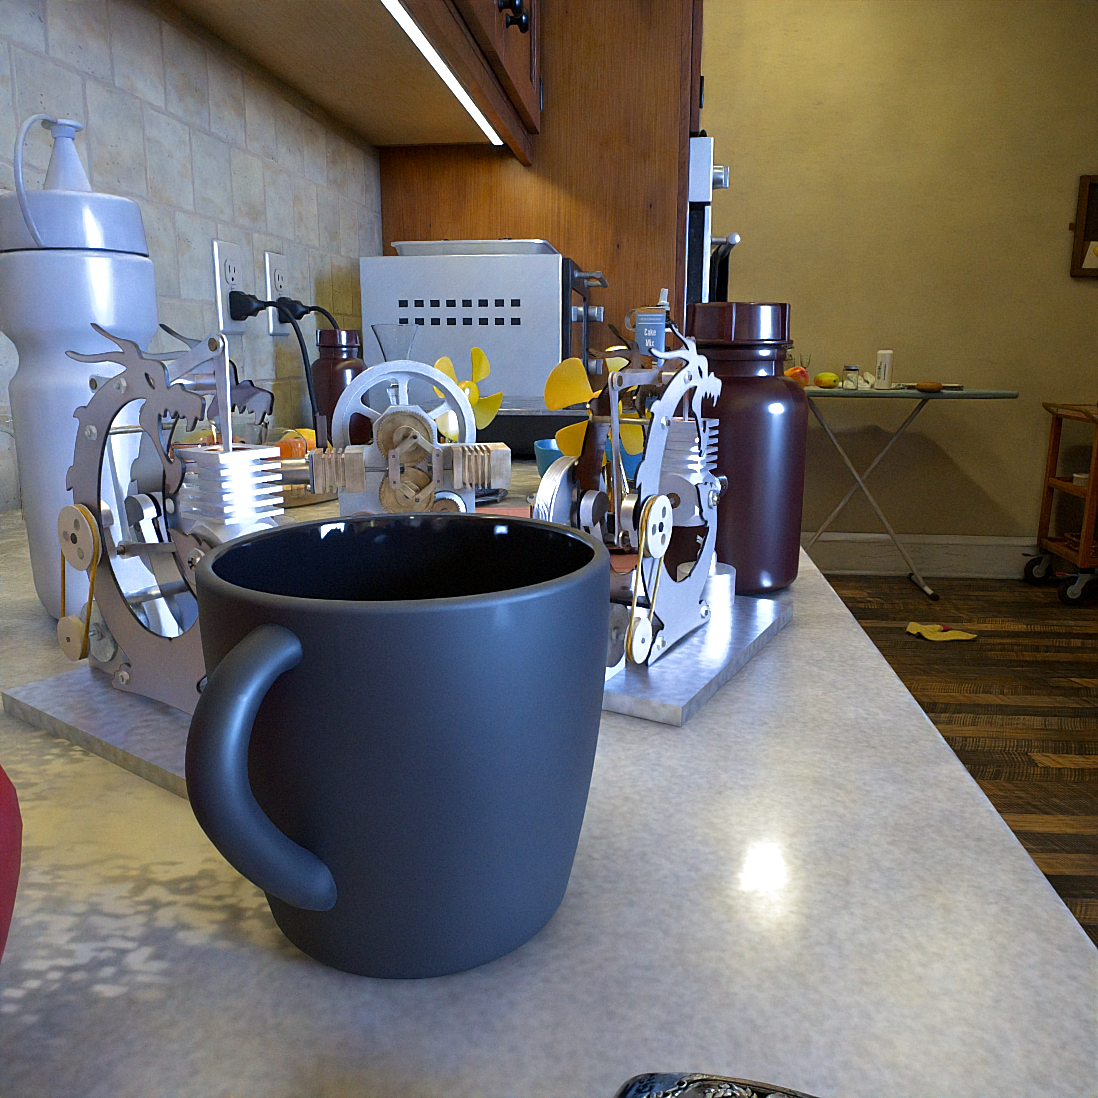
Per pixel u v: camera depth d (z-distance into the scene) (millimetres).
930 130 3705
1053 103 3627
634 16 1585
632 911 210
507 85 1304
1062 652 3088
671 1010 178
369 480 509
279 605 156
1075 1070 160
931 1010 177
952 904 211
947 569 4114
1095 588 3920
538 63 1563
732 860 231
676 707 312
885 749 295
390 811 164
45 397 391
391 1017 176
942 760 287
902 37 3632
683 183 1644
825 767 283
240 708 145
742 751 294
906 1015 176
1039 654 3070
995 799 2077
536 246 1308
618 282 1698
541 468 773
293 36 1051
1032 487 4002
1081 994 180
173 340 976
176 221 972
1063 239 3746
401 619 154
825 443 4057
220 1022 173
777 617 414
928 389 3513
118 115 855
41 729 308
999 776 2190
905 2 3600
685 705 315
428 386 1322
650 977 188
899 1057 165
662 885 220
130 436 410
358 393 524
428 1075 161
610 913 209
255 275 1176
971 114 3672
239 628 163
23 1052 164
